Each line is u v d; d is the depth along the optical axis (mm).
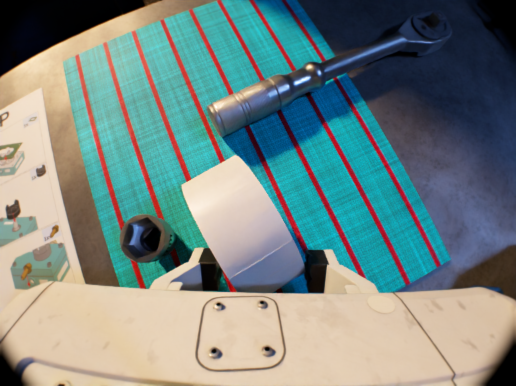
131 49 236
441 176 211
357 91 226
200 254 138
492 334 71
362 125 218
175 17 245
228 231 117
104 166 209
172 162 210
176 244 195
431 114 224
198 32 240
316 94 224
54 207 203
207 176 137
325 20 248
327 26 246
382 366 66
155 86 226
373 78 232
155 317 84
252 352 72
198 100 223
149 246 182
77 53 239
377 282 189
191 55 234
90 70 231
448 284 191
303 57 233
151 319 83
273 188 205
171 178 207
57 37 413
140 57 233
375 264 192
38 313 82
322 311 87
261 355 71
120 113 220
